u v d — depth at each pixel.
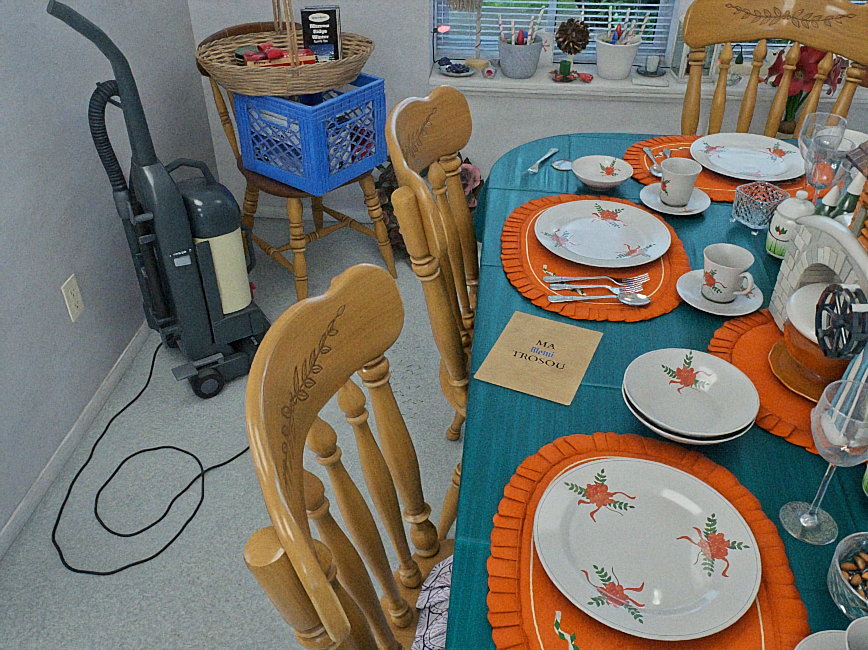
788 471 1.103
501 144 2.978
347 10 2.744
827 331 1.129
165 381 2.411
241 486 2.071
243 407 2.318
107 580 1.840
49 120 1.986
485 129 2.949
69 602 1.794
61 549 1.910
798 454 1.129
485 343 1.333
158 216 2.041
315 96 2.682
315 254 3.021
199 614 1.768
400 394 2.368
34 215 1.944
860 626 0.817
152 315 2.281
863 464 1.115
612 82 2.824
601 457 1.114
